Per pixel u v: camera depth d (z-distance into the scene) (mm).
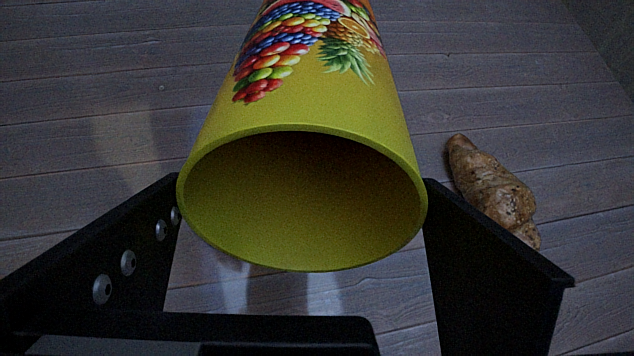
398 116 116
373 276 306
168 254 109
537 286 60
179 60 379
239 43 401
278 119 91
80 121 331
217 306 278
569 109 433
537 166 385
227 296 283
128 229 83
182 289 280
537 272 60
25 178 299
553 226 354
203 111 355
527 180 374
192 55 385
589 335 308
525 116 415
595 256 345
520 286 65
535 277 61
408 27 454
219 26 409
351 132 91
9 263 267
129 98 350
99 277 69
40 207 290
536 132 407
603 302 324
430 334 291
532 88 439
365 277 305
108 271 73
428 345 287
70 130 326
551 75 457
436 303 108
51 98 338
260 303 284
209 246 298
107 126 333
